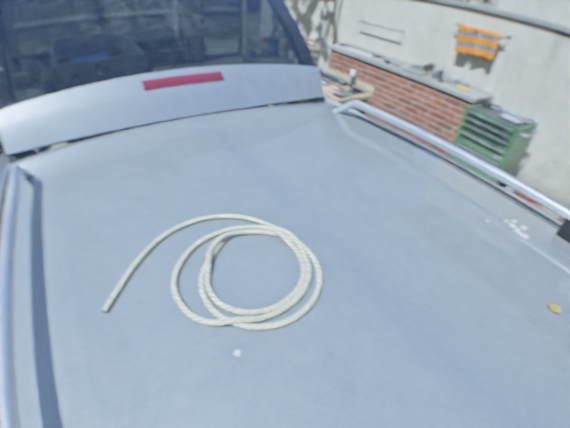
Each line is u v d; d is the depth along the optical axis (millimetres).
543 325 488
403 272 564
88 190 722
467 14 3630
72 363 412
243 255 574
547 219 765
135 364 416
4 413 296
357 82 3508
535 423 363
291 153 891
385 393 398
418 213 711
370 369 422
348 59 5011
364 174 829
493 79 3619
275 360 428
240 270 547
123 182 747
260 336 455
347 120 1174
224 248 586
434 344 454
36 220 640
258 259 568
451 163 960
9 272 452
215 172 787
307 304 489
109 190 721
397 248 612
